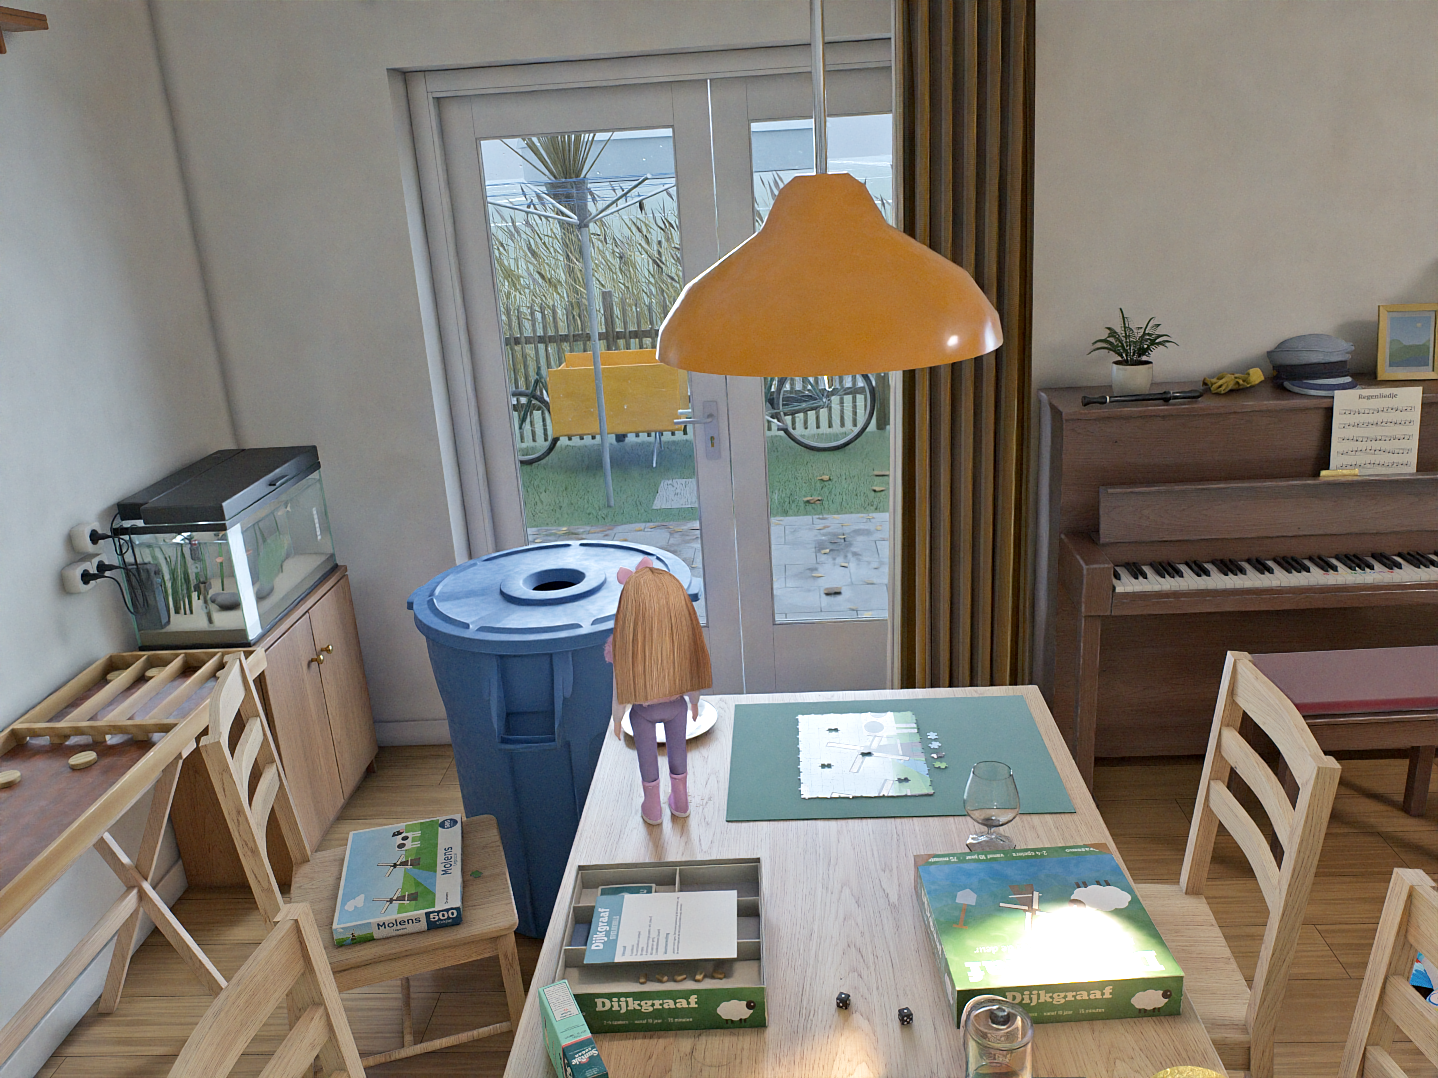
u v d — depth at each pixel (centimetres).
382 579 367.7
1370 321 326.5
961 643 344.1
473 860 239.7
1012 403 315.8
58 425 268.9
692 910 163.3
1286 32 303.7
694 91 336.4
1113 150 315.3
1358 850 298.3
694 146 341.3
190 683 261.9
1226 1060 182.7
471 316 361.1
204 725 248.1
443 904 218.4
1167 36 305.5
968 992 144.0
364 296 338.7
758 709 233.7
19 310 256.9
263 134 325.3
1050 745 213.1
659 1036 147.9
